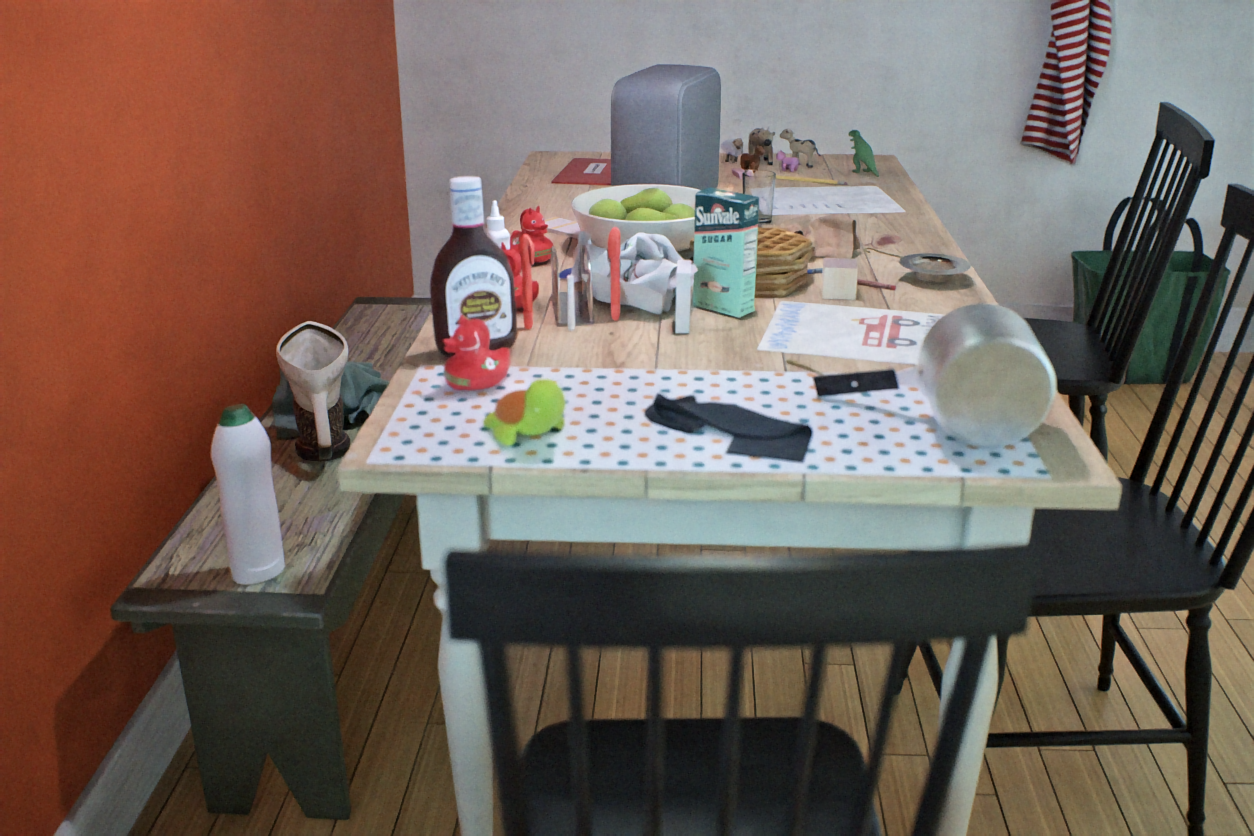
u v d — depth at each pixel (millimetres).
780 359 1661
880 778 2015
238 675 1826
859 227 2275
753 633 849
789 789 1336
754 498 1348
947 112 3577
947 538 1462
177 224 2086
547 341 1728
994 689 1533
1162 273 2295
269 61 2518
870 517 1457
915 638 858
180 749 2085
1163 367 3541
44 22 1630
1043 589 1705
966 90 3548
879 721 922
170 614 1668
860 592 839
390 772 2034
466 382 1534
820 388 1531
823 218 2096
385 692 2236
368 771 2036
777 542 1477
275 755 1884
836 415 1487
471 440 1425
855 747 1400
